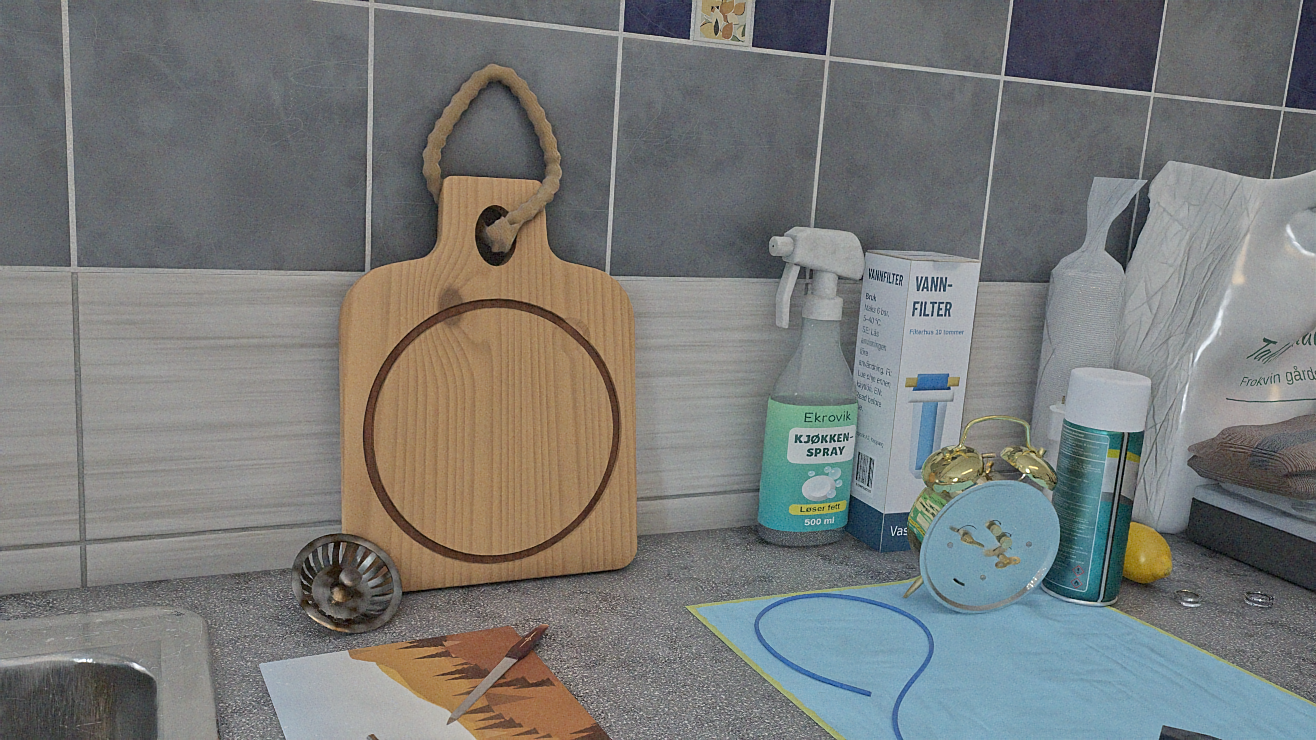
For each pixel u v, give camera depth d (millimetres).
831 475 992
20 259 759
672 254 962
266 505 860
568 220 917
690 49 932
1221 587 970
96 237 775
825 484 991
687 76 935
